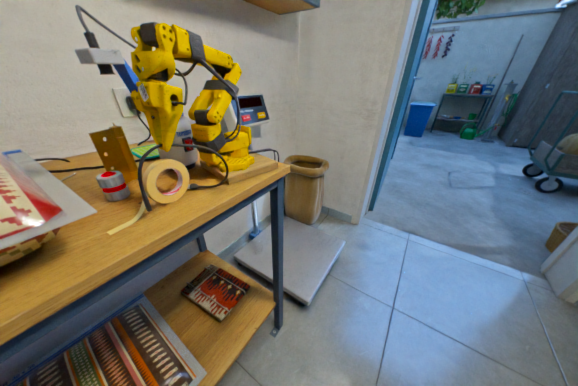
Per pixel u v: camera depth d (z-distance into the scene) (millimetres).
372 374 782
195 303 809
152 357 567
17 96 478
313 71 1299
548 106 3116
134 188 418
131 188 417
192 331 726
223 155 460
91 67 564
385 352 846
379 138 1245
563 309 1015
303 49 1278
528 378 777
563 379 776
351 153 1378
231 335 716
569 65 2866
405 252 1338
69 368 537
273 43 1102
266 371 786
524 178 2386
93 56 243
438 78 4326
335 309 1001
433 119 4654
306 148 1562
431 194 2023
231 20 864
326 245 1254
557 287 1085
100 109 604
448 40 4020
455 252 1344
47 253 263
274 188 554
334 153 1448
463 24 3828
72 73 538
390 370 794
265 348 853
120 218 329
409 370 794
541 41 3425
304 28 1226
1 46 443
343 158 1425
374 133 1245
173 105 300
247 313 784
